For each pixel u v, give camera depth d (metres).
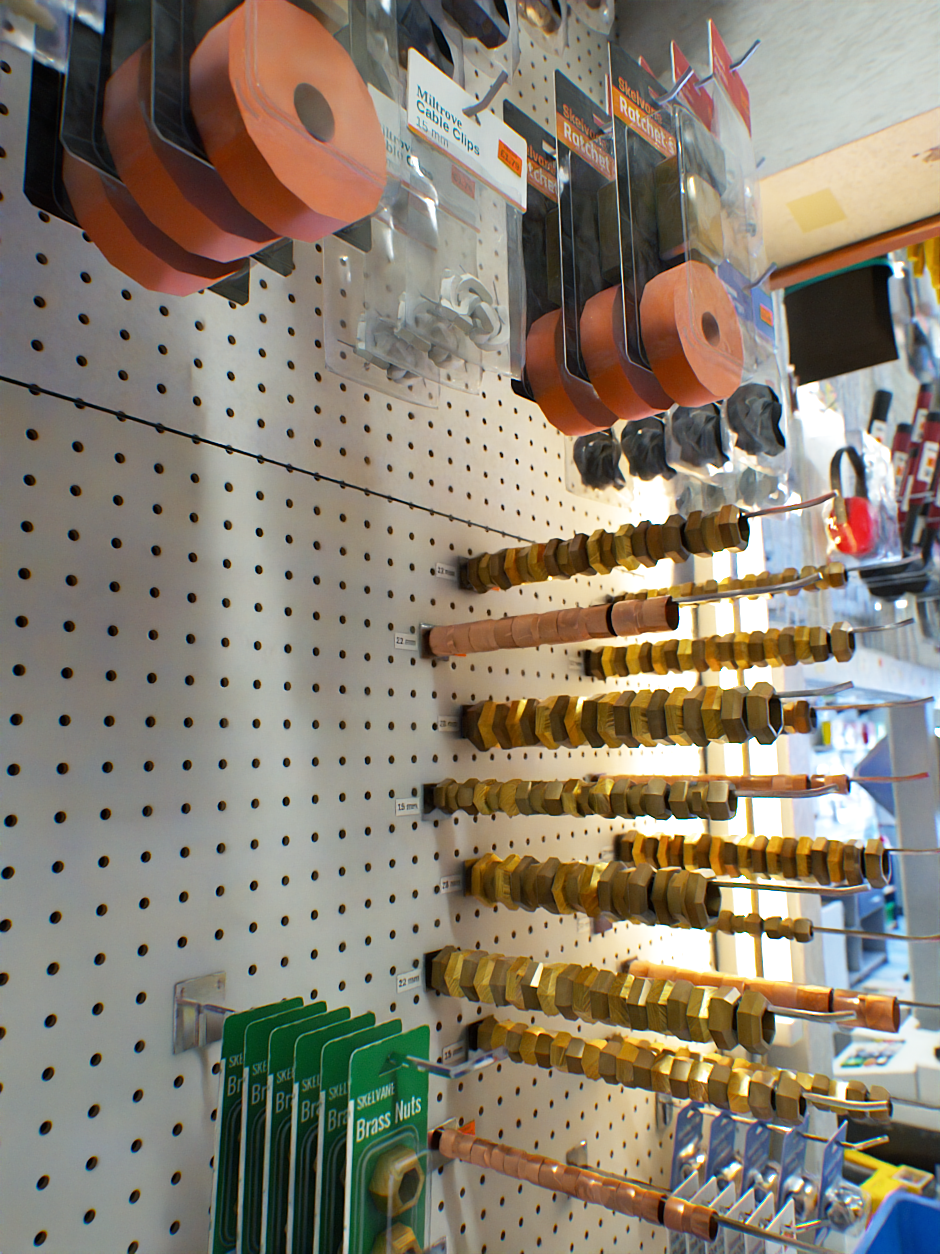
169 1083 0.493
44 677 0.462
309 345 0.639
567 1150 0.786
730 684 1.119
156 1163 0.482
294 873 0.578
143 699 0.505
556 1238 0.759
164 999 0.496
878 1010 0.748
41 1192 0.434
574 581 0.900
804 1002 0.784
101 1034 0.466
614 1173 0.772
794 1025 1.020
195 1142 0.502
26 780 0.449
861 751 9.750
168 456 0.535
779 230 1.090
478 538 0.777
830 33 0.961
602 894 0.634
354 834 0.623
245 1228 0.439
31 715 0.454
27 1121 0.432
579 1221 0.789
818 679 1.578
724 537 0.611
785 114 0.983
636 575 1.022
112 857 0.481
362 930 0.620
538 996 0.602
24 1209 0.427
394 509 0.693
